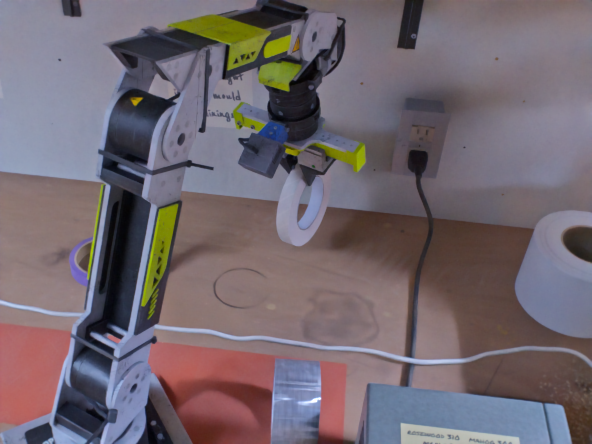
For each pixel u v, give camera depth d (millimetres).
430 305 1037
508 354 974
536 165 1121
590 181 1129
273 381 917
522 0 962
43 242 1096
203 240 1119
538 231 1010
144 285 671
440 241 1147
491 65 1025
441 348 976
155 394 879
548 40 993
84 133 1174
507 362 963
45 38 1073
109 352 688
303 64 843
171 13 1027
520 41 998
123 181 635
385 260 1106
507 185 1151
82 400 762
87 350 719
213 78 642
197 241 1117
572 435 880
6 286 1022
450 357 965
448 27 996
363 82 1063
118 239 703
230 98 1103
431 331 999
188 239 1119
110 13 1037
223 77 662
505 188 1155
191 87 615
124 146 632
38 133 1184
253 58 692
